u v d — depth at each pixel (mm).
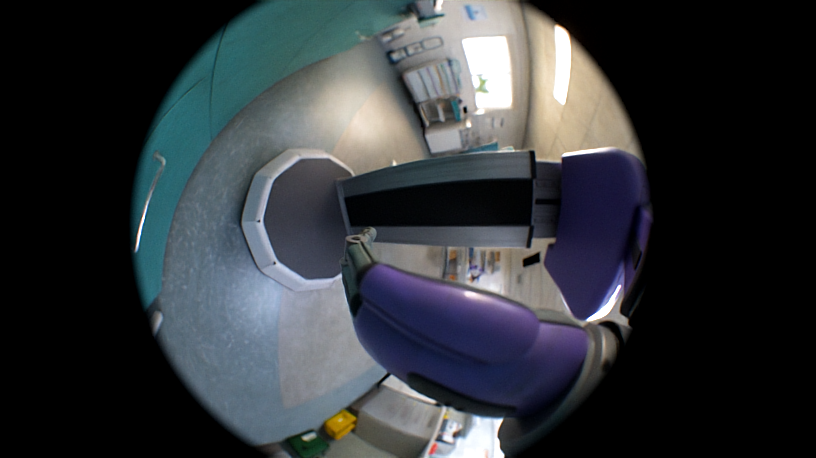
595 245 81
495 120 2159
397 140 1578
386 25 333
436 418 517
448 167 335
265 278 449
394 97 1529
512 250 3958
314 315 647
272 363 347
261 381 243
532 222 262
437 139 2691
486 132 2558
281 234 347
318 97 608
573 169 129
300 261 399
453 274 4505
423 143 2648
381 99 1244
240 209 365
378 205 480
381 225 501
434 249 3216
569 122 604
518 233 291
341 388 666
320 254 471
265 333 382
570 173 142
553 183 203
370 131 1107
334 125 763
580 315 79
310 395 430
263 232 298
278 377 333
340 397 622
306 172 414
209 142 154
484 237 345
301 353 510
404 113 1818
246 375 198
